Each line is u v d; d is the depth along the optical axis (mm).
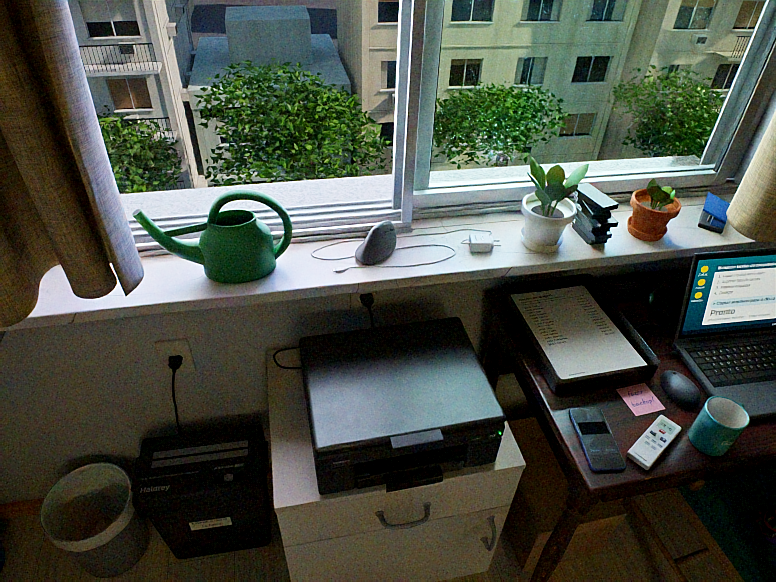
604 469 1036
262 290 1110
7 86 690
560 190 1156
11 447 1494
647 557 1658
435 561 1433
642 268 1562
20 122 721
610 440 1085
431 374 1170
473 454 1144
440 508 1246
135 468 1430
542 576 1369
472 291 1478
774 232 1133
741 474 1343
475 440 1105
